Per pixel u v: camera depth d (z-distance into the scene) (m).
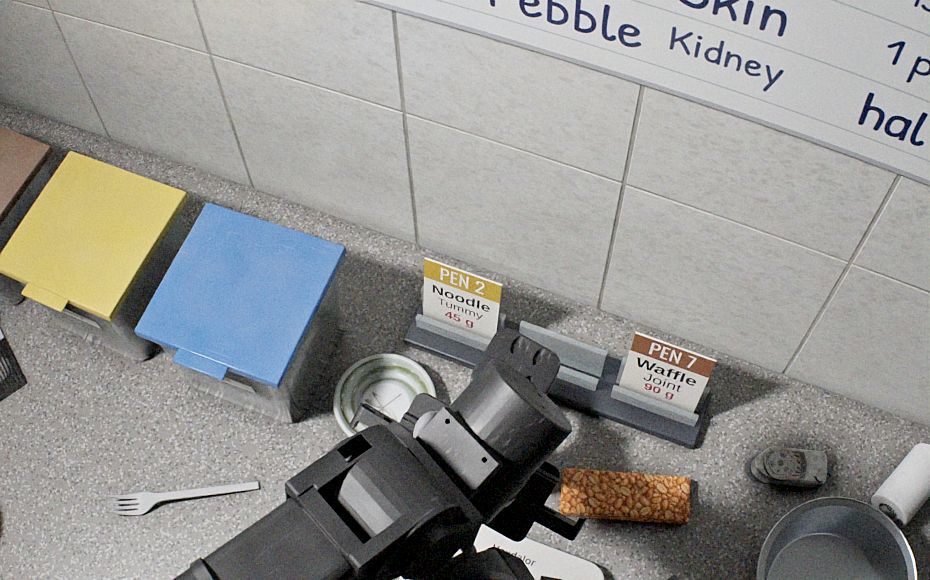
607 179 0.849
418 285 1.041
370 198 1.033
